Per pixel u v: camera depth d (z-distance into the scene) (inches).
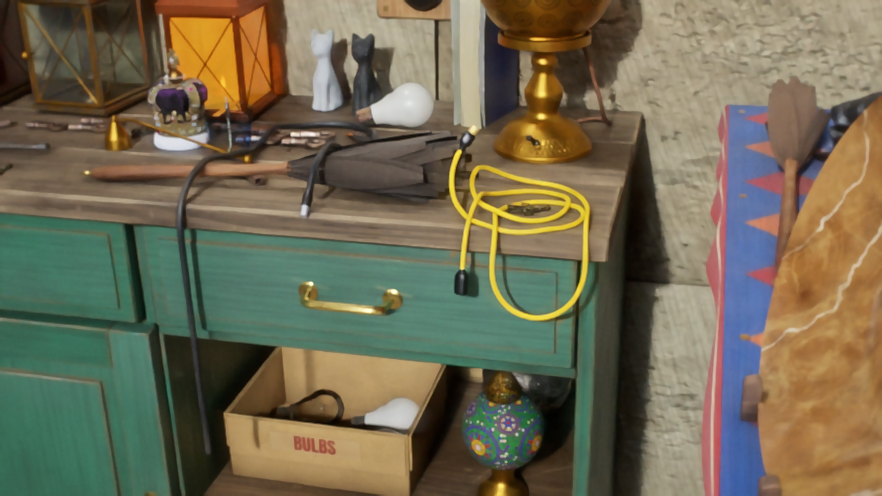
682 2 56.48
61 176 51.29
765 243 40.05
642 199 61.20
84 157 53.87
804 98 48.66
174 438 54.68
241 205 47.24
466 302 46.58
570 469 59.65
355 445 56.74
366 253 46.99
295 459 58.13
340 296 48.04
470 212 44.64
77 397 54.03
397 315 47.69
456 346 47.71
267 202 47.51
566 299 45.47
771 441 27.19
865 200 29.50
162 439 53.60
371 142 47.94
